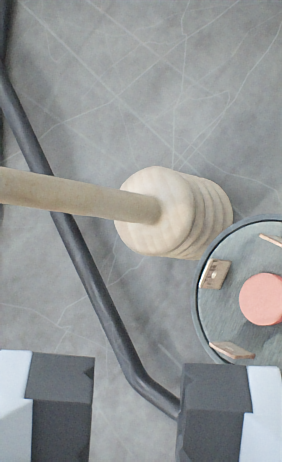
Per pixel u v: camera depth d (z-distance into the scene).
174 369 0.293
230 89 0.291
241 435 0.167
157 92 0.300
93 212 0.241
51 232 0.311
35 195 0.218
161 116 0.299
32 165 0.303
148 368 0.296
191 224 0.266
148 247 0.269
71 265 0.308
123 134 0.303
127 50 0.304
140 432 0.296
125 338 0.289
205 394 0.170
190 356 0.291
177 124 0.297
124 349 0.288
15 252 0.315
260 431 0.163
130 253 0.300
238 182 0.288
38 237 0.313
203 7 0.296
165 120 0.298
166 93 0.299
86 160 0.308
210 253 0.245
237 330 0.241
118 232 0.274
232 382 0.174
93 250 0.305
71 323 0.306
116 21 0.306
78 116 0.310
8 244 0.317
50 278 0.310
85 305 0.305
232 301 0.242
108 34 0.307
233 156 0.289
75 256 0.296
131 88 0.303
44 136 0.314
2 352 0.178
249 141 0.288
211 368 0.178
